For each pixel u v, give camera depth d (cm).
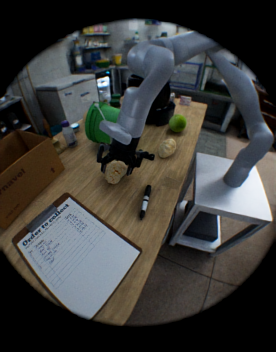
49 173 47.5
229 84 40.9
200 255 104.6
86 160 57.6
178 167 54.1
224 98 203.1
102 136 54.8
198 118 86.1
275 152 202.7
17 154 52.5
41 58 175.0
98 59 264.4
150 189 45.1
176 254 106.2
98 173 52.2
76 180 49.8
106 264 30.7
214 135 232.9
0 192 32.4
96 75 227.7
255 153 50.4
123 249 33.2
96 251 32.7
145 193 43.8
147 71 24.4
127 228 37.4
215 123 258.7
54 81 195.8
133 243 34.3
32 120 208.0
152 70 23.9
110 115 51.7
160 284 91.5
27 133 47.6
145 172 52.3
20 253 31.1
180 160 57.0
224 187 66.8
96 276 28.8
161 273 96.8
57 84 175.2
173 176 50.7
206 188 66.6
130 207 41.9
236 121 263.3
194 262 101.1
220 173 73.6
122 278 28.7
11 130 154.6
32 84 184.2
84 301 25.0
